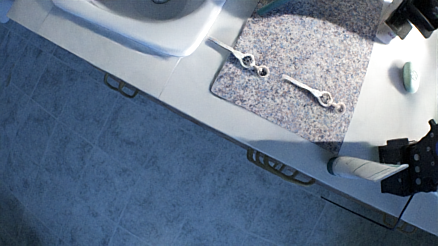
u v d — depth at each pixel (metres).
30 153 1.229
